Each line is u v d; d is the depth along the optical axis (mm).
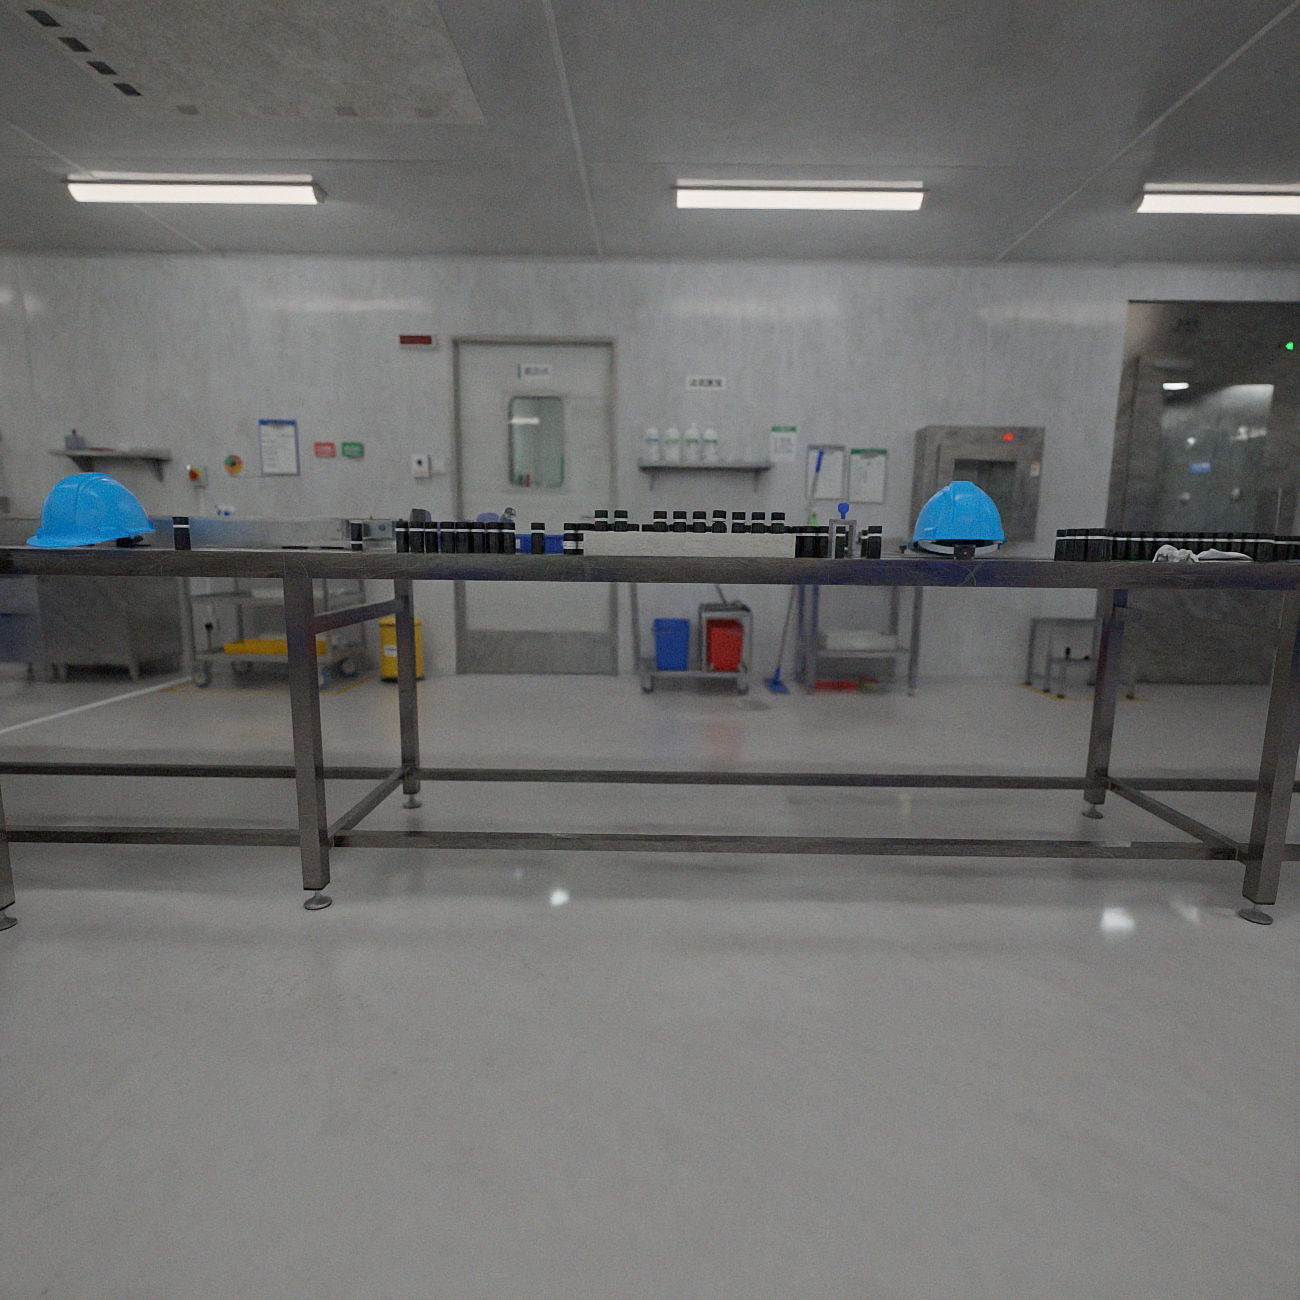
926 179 3311
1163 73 2554
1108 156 3098
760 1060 1198
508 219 3776
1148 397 4361
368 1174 973
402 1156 1002
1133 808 2386
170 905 1678
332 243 4110
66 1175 966
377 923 1611
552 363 4417
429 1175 973
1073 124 2867
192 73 2592
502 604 4644
